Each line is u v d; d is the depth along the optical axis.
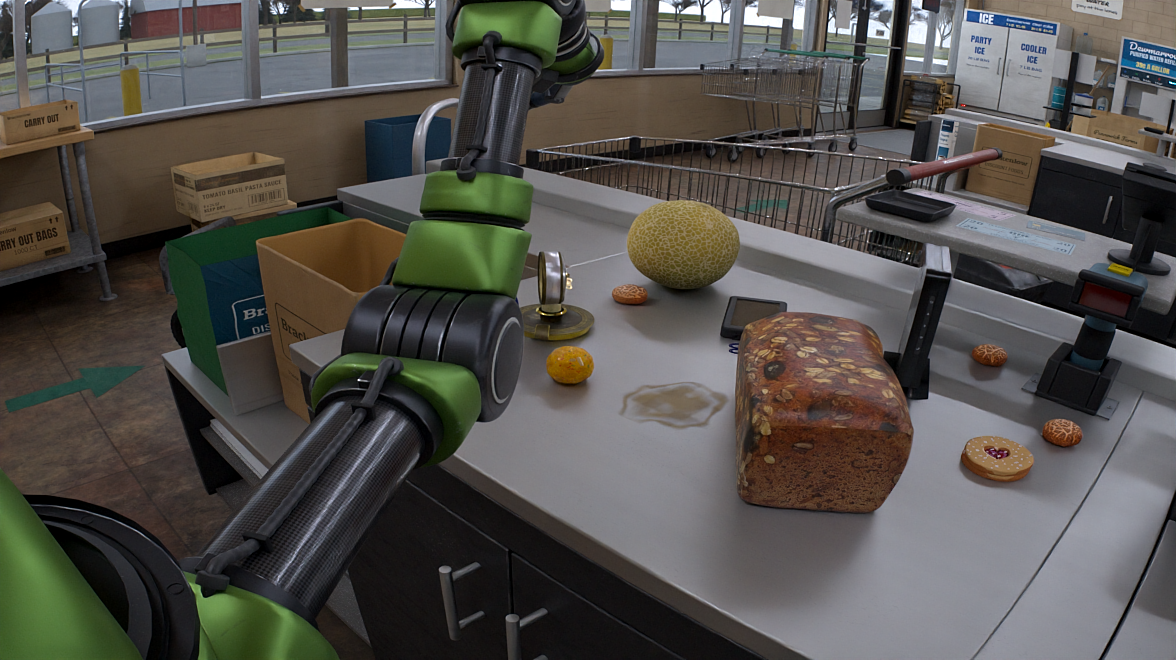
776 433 0.580
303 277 1.045
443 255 0.514
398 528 0.850
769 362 0.653
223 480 1.651
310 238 1.203
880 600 0.512
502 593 0.729
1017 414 0.773
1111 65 8.229
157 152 3.374
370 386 0.410
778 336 0.690
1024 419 0.763
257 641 0.249
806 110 7.128
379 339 0.482
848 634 0.480
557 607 0.663
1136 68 7.474
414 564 0.862
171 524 1.650
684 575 0.543
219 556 0.271
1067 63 4.736
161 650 0.162
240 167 3.225
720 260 1.025
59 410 2.083
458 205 0.524
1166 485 0.631
